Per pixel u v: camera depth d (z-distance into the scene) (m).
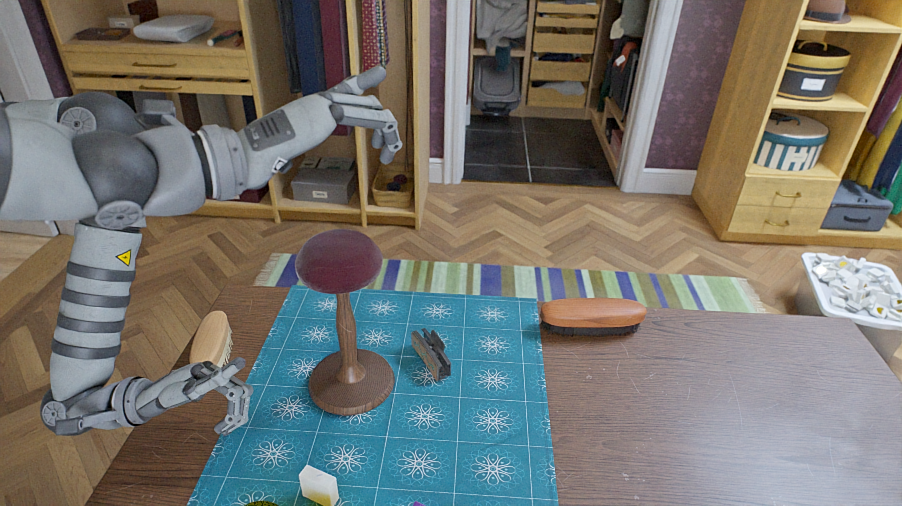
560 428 0.836
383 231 2.987
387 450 0.796
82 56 2.590
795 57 2.506
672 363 0.952
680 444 0.816
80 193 0.407
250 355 0.947
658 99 3.091
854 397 0.897
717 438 0.826
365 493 0.741
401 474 0.765
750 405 0.879
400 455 0.790
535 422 0.843
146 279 2.597
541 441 0.815
